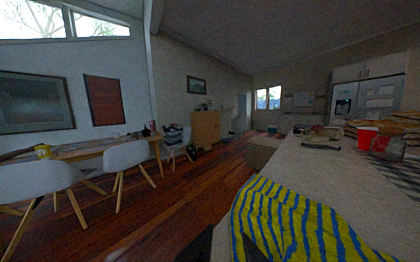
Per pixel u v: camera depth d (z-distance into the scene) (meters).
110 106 2.086
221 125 3.278
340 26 1.867
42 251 0.629
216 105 3.040
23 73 1.321
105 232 0.749
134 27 2.200
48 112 1.499
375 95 1.836
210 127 2.317
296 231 0.143
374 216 0.160
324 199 0.201
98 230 0.762
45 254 0.614
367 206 0.178
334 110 2.303
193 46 2.307
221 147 2.621
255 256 0.066
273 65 3.613
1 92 1.228
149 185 1.287
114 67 2.028
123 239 0.705
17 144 1.337
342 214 0.169
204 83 2.625
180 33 1.973
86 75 1.818
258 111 4.599
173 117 2.115
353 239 0.126
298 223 0.144
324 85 2.795
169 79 1.993
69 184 0.740
